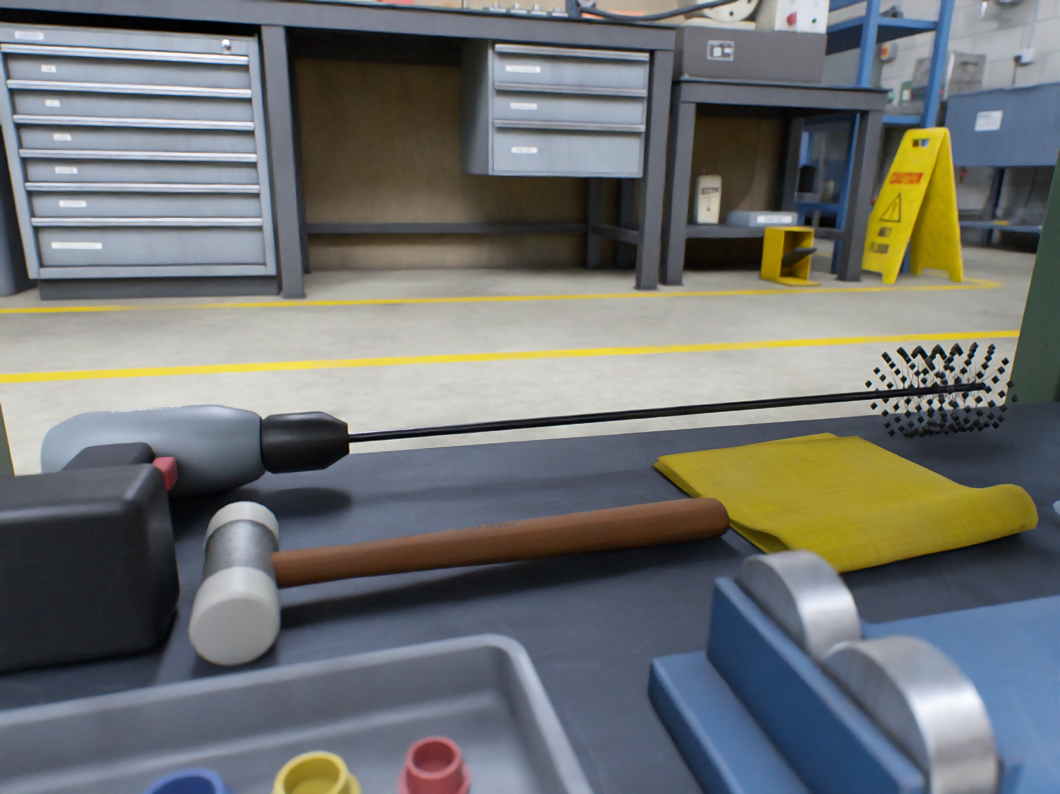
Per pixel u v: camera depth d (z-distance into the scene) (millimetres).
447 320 2112
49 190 2212
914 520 436
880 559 418
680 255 2825
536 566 420
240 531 380
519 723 286
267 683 278
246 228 2380
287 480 530
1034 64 4732
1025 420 694
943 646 322
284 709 283
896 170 3088
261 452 496
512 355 1717
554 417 556
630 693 319
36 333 1855
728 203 3486
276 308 2245
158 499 343
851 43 3487
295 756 277
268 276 2453
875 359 1746
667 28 2463
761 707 270
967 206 5294
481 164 2596
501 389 1449
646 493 519
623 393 1438
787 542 420
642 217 2668
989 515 447
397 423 1243
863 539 421
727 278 3091
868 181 2938
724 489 506
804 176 3603
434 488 521
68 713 260
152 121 2205
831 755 231
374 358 1667
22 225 2195
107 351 1689
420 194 3120
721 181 3445
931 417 674
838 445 580
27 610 312
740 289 2795
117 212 2274
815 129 3727
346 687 288
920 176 2955
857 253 3020
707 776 263
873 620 375
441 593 392
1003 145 4315
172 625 360
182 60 2180
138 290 2366
